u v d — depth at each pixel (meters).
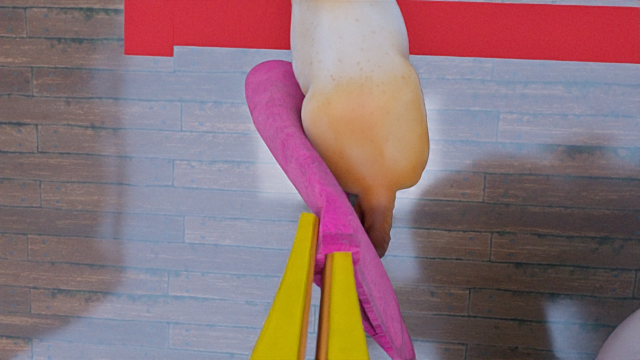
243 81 0.279
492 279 0.280
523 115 0.268
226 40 0.277
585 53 0.261
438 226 0.279
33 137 0.293
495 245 0.278
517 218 0.275
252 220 0.288
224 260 0.293
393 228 0.282
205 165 0.287
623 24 0.258
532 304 0.280
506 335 0.284
